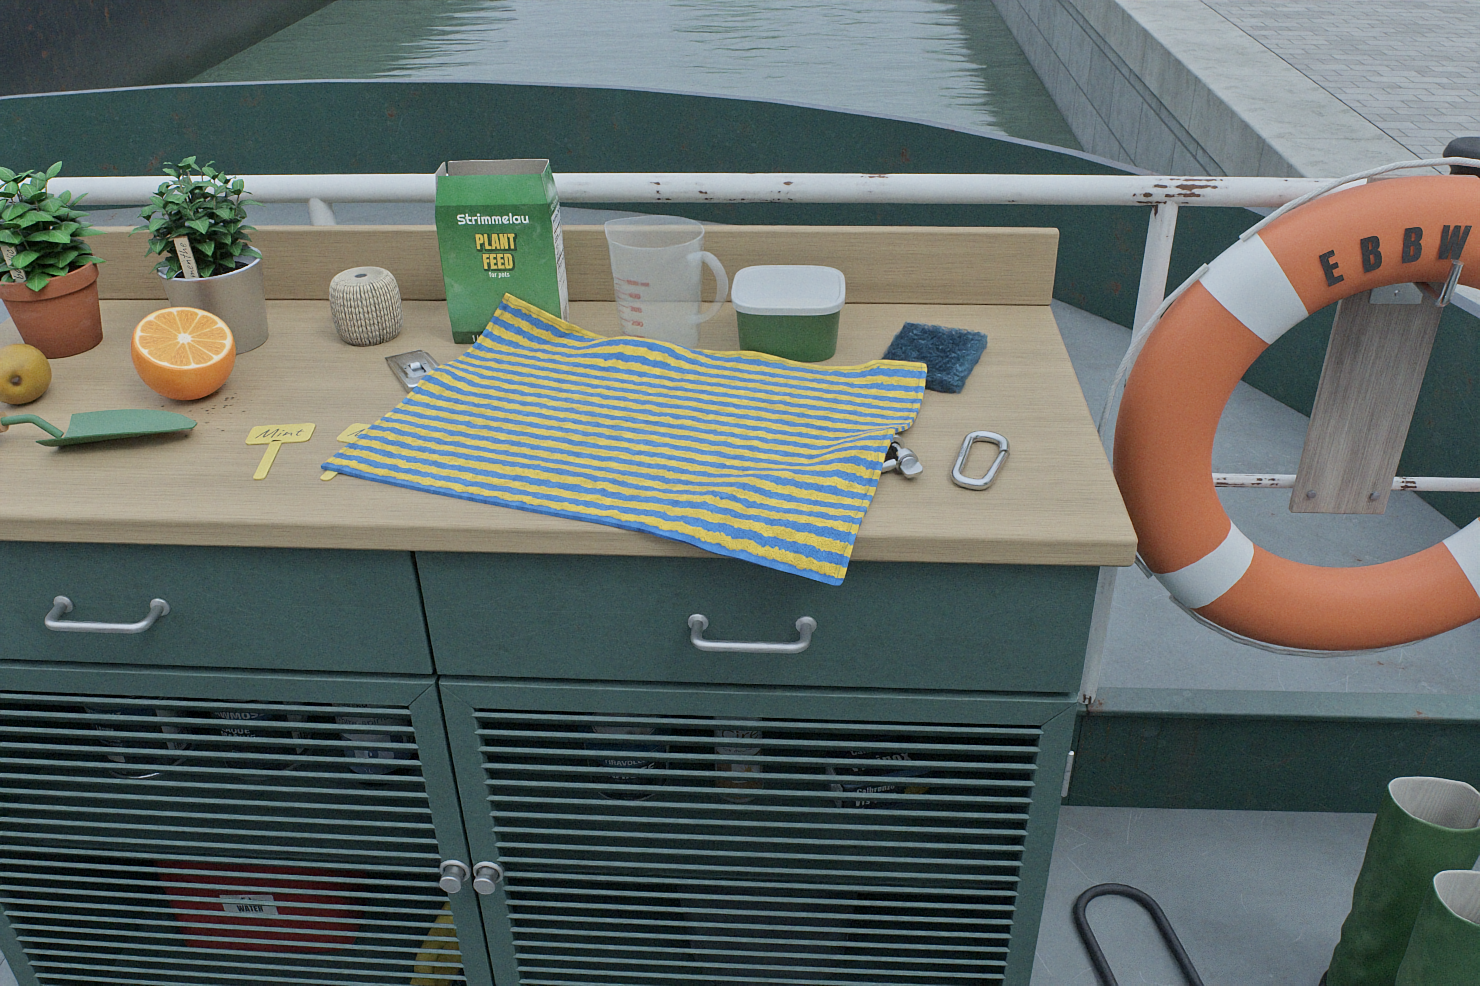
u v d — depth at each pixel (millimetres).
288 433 1207
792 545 1037
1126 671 2187
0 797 1425
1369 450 1537
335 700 1199
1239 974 1643
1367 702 1783
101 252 1485
